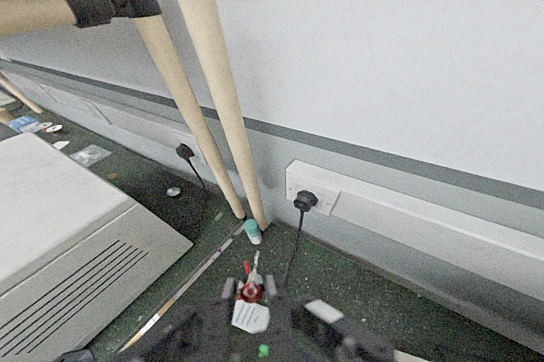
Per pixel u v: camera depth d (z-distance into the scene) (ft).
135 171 2.384
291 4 0.559
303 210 1.056
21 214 0.910
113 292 1.158
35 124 3.274
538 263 0.658
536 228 0.677
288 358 0.252
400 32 0.486
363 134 0.753
